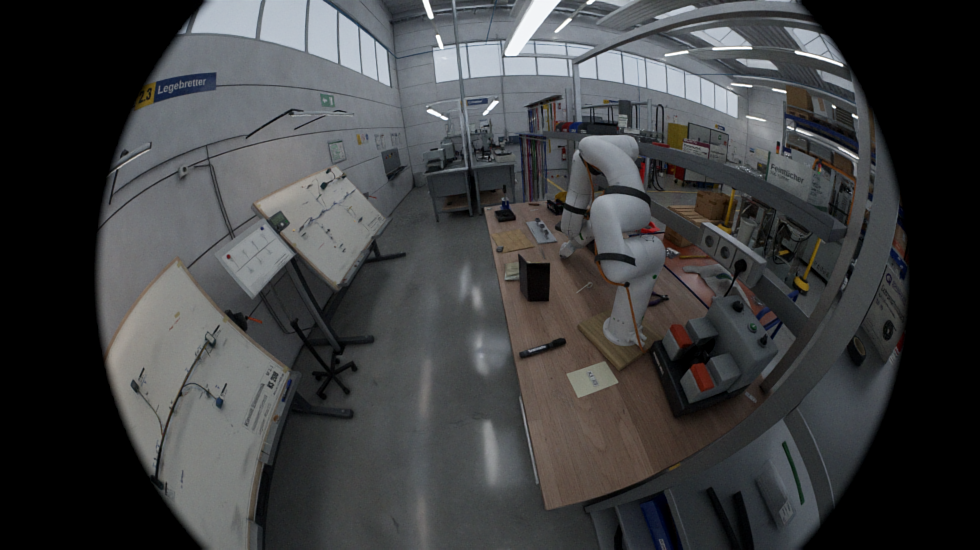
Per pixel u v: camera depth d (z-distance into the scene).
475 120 6.416
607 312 0.772
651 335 0.663
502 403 1.432
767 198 0.251
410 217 4.594
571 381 0.599
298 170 1.952
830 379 0.089
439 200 5.384
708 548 0.136
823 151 1.667
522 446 1.182
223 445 0.392
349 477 0.962
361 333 2.025
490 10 4.370
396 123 5.486
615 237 0.484
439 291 2.482
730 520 0.166
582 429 0.483
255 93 1.015
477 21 4.575
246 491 0.341
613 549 0.540
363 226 2.366
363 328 2.080
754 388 0.426
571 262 1.080
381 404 1.432
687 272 1.099
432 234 3.739
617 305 0.626
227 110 0.766
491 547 0.692
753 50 2.117
